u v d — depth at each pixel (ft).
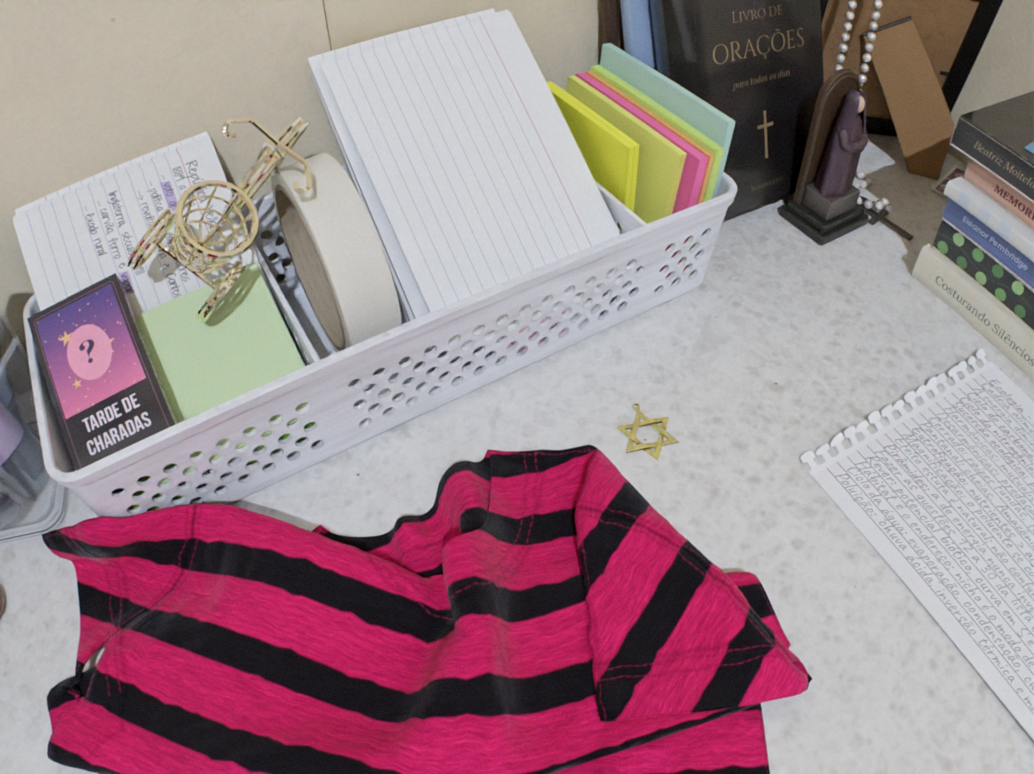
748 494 1.056
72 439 0.909
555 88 1.275
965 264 1.240
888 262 1.375
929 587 0.946
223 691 0.833
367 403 1.056
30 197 1.028
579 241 1.194
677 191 1.194
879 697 0.857
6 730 0.827
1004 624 0.903
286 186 1.022
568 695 0.858
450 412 1.160
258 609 0.891
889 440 1.107
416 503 1.058
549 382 1.194
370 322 1.053
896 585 0.954
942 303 1.303
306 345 1.009
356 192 1.010
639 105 1.237
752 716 0.846
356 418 1.067
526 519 1.023
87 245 1.038
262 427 0.972
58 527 1.031
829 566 0.978
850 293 1.319
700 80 1.239
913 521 1.015
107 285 0.992
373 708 0.838
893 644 0.901
